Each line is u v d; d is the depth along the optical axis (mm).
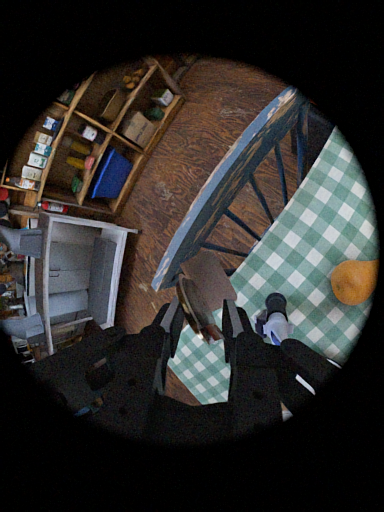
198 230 240
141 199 1539
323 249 212
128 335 69
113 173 1374
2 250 1216
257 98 903
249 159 199
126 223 1659
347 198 187
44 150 841
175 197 1305
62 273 1554
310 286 222
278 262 254
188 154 1244
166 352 66
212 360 313
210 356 316
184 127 1275
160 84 1148
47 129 919
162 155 1407
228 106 1039
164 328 73
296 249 238
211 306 151
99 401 1945
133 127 1180
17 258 1172
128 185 1538
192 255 284
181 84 1317
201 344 330
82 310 1860
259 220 940
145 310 1469
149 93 1275
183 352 355
